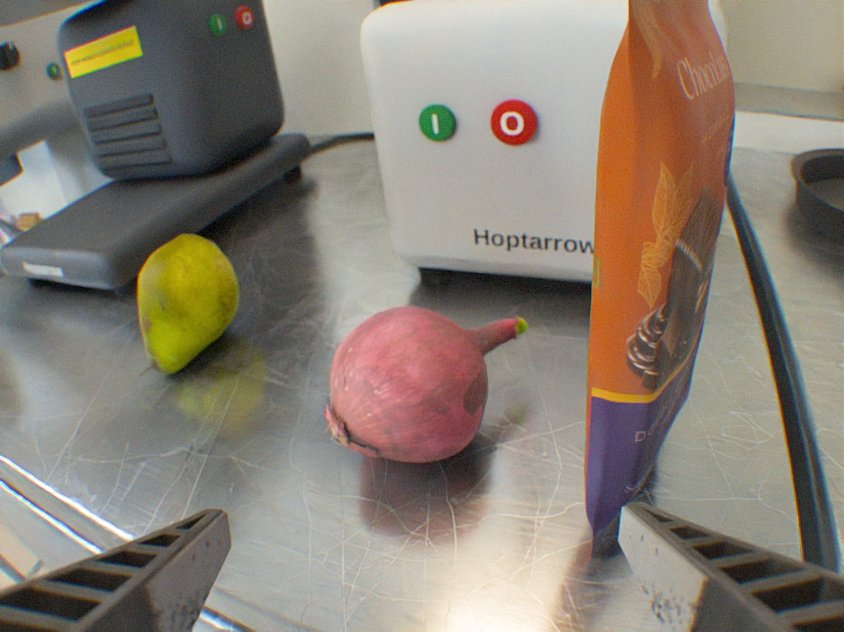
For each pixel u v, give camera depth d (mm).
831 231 378
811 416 236
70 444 279
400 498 227
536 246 315
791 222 413
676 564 79
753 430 225
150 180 557
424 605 184
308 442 263
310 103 813
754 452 215
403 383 201
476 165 300
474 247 332
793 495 192
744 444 220
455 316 340
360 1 685
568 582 183
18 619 55
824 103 587
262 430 274
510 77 263
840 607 53
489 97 273
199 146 489
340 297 378
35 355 369
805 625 52
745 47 692
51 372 346
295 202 558
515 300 346
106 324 393
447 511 219
